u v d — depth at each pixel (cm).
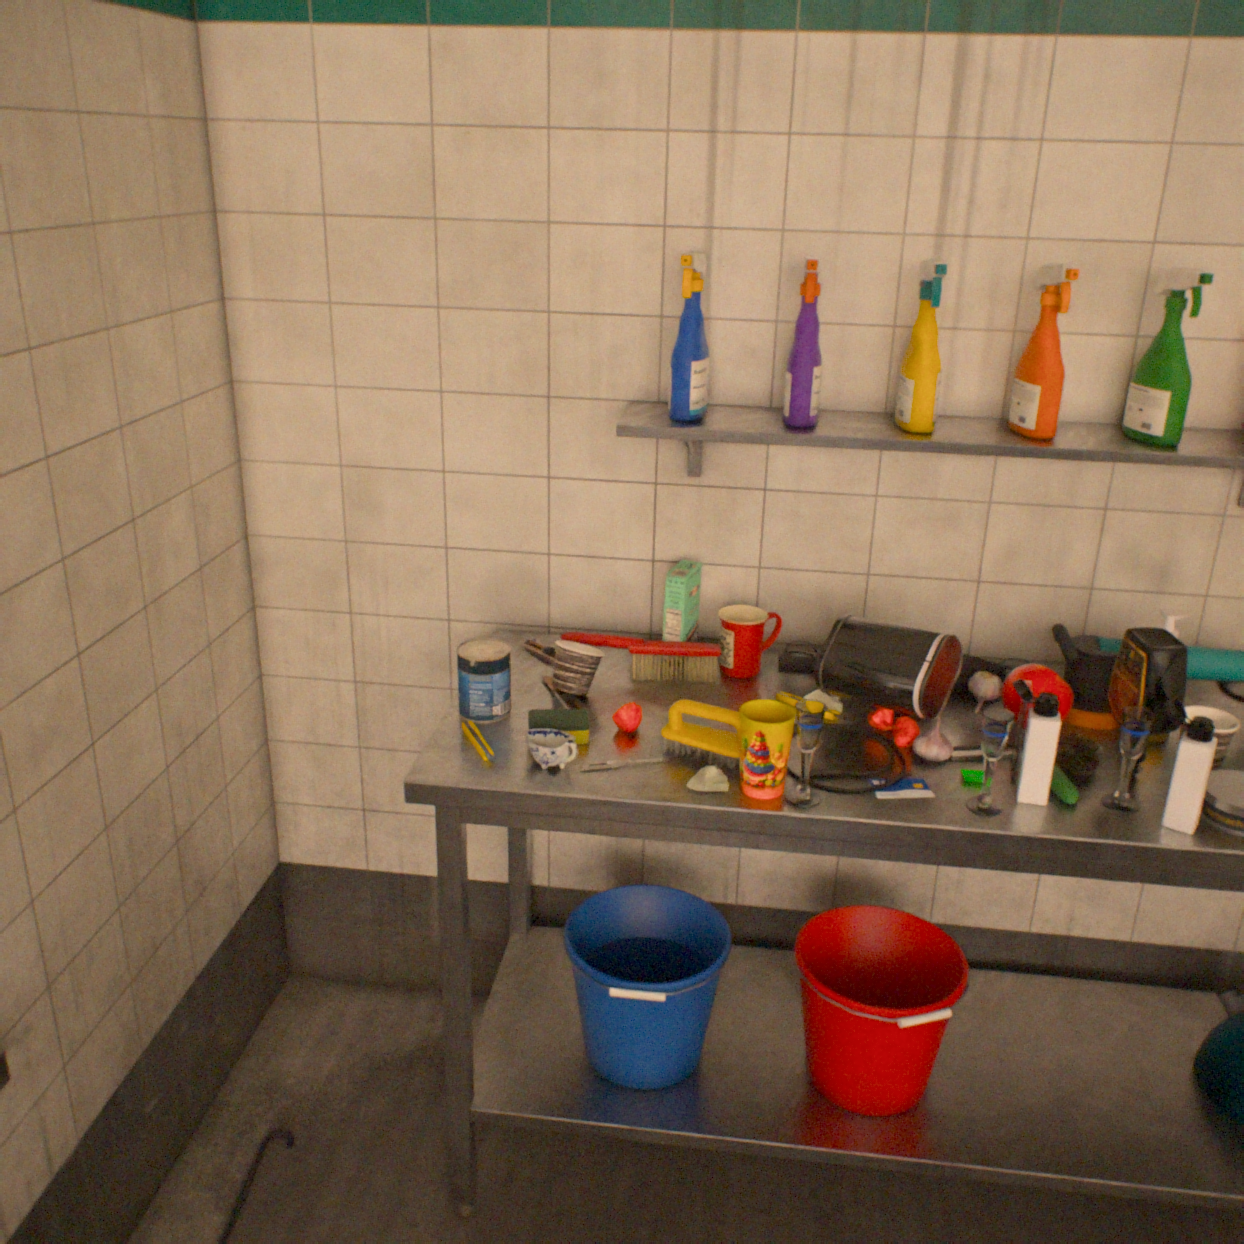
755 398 210.4
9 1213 169.6
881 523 215.9
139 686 195.5
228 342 218.7
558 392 214.4
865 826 167.9
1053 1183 192.0
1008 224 194.9
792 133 193.9
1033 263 196.6
